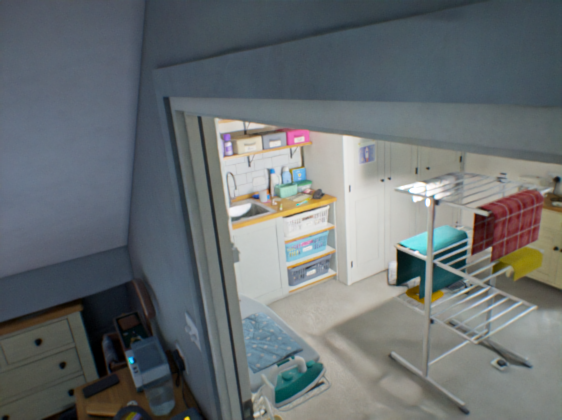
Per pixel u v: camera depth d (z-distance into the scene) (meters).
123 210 2.086
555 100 0.239
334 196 3.838
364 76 0.371
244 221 3.380
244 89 0.591
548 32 0.233
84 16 0.951
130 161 1.654
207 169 1.057
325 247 4.000
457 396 2.575
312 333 3.312
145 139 1.349
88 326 3.359
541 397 2.515
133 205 1.952
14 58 0.983
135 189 1.783
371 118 0.397
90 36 1.010
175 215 1.227
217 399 1.295
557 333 3.071
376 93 0.363
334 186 3.800
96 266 2.551
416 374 2.755
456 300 3.598
